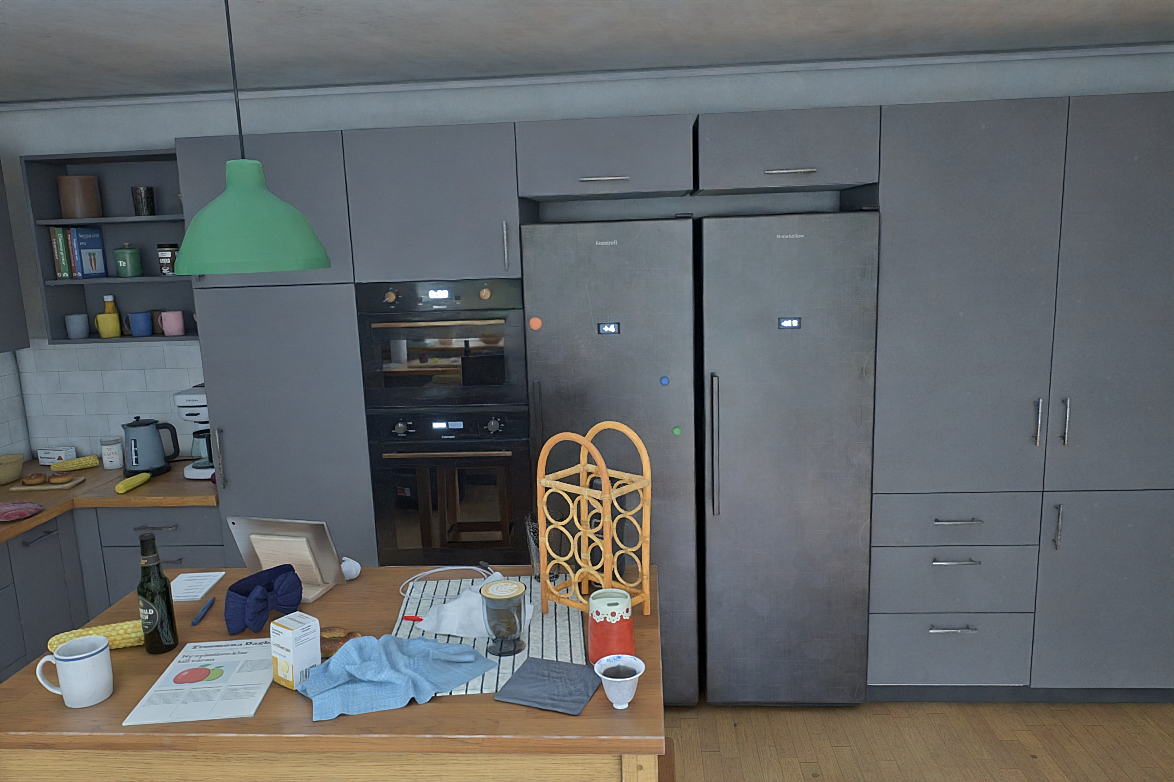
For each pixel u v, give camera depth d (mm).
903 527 3084
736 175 2892
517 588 1585
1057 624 3113
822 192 3440
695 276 3259
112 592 3351
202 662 1591
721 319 2937
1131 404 2946
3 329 3271
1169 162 2791
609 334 2972
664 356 2973
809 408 2975
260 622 1707
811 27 2783
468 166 2927
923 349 2959
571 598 1813
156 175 3592
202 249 1452
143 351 3755
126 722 1398
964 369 2962
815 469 3015
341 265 3022
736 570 3106
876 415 3014
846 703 3246
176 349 3743
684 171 2882
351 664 1514
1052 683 3157
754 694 3193
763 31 2814
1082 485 3011
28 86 3274
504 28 2644
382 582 1947
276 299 3062
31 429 3862
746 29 2777
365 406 3124
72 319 3497
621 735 1319
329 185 2972
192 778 1415
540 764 1366
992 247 2879
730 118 2858
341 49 2848
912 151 2839
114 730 1385
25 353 3795
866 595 3090
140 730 1382
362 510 3193
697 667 3187
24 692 1516
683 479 3052
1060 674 3149
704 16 2588
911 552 3099
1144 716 3134
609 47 2969
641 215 3506
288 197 2990
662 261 2912
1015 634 3131
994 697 3256
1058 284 2887
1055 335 2920
